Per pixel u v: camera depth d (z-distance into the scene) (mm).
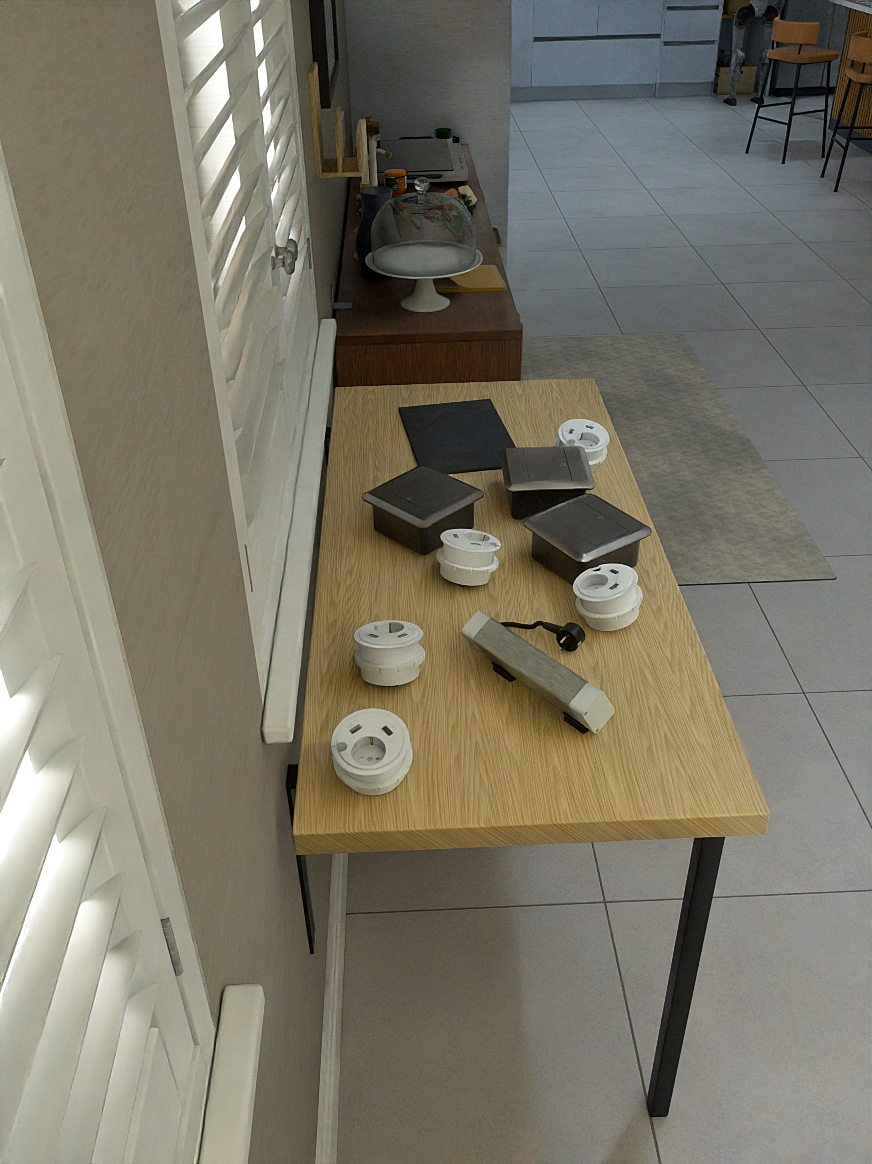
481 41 4026
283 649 1274
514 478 1791
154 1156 679
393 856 2179
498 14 3975
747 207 6140
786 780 2334
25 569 481
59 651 533
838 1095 1740
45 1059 533
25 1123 507
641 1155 1666
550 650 1520
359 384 2521
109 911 588
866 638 2750
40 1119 498
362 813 1267
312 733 1385
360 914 2061
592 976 1935
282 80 1822
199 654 853
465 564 1616
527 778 1309
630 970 1944
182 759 777
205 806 853
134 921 651
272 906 1204
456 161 3667
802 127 7904
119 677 625
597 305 4845
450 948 1992
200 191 2011
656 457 3593
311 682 1472
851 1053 1800
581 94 8989
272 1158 1132
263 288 1467
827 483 3431
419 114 4167
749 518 3249
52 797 515
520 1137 1694
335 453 2044
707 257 5390
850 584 2954
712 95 9039
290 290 1804
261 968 1107
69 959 587
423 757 1344
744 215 6005
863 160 7017
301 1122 1390
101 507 598
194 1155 771
